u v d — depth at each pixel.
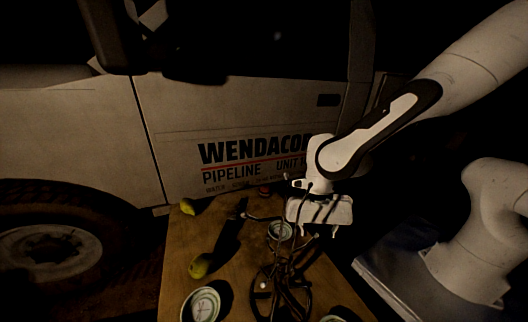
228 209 0.751
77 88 0.670
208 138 0.964
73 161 0.769
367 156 0.396
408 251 0.593
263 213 0.738
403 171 2.168
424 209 1.984
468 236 0.449
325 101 1.116
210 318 0.403
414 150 1.800
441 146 2.392
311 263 0.546
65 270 1.024
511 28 0.242
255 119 1.027
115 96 0.727
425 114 0.293
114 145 0.804
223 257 0.550
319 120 1.230
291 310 0.432
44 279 0.975
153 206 1.053
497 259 0.408
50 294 1.004
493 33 0.253
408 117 0.291
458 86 0.275
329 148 0.364
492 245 0.407
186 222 0.674
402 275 0.517
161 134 0.854
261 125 1.061
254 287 0.476
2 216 0.751
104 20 0.413
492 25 0.256
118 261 1.088
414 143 1.791
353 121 1.377
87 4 0.392
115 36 0.432
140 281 1.169
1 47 3.029
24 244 0.878
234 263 0.534
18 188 0.817
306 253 0.576
